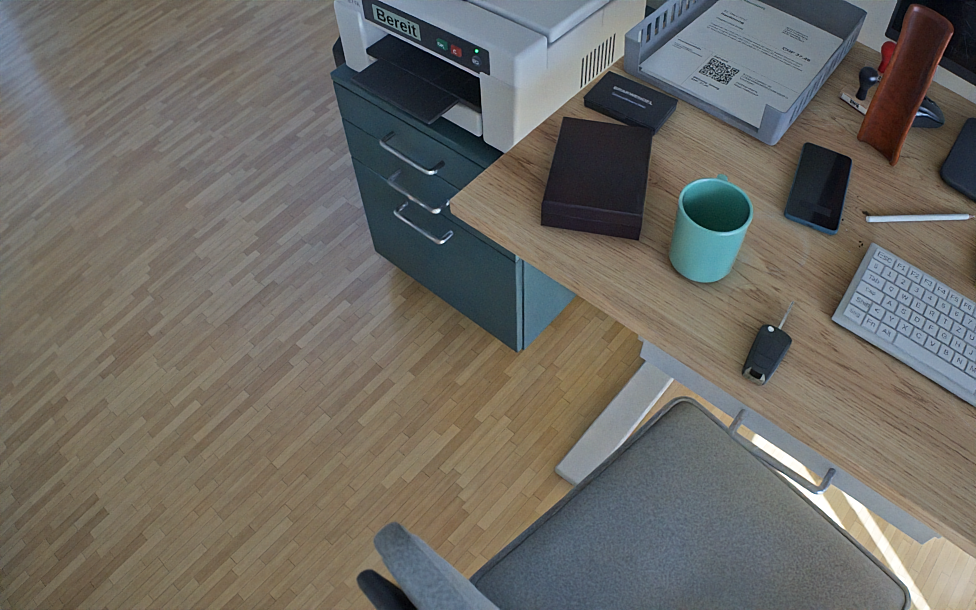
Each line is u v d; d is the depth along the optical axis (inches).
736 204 30.83
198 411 61.00
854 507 53.37
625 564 34.73
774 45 41.50
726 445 38.62
